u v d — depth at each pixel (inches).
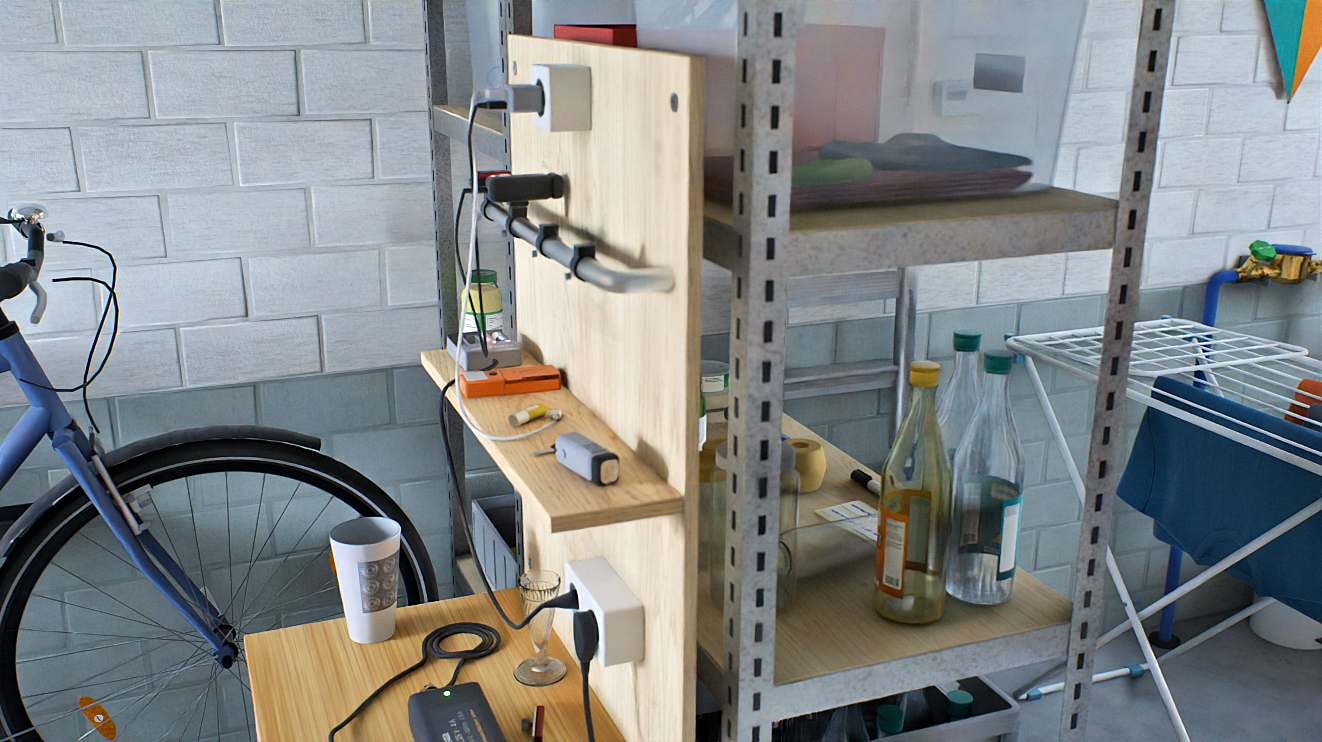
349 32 87.49
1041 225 47.21
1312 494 88.90
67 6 80.75
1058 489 124.36
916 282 108.60
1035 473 122.72
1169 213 119.79
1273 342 108.66
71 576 90.85
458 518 100.31
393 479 97.91
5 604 72.66
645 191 46.24
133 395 88.94
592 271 44.88
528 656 63.08
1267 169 122.76
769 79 41.27
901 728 57.92
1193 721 117.69
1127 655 129.15
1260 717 118.49
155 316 87.94
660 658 50.26
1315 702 121.10
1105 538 52.90
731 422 45.80
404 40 88.98
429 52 87.97
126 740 95.77
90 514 73.28
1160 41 46.75
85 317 86.30
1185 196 119.94
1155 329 115.18
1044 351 118.81
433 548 100.82
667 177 44.09
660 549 48.89
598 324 53.11
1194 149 118.71
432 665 62.24
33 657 91.50
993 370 52.58
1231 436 89.04
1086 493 51.78
